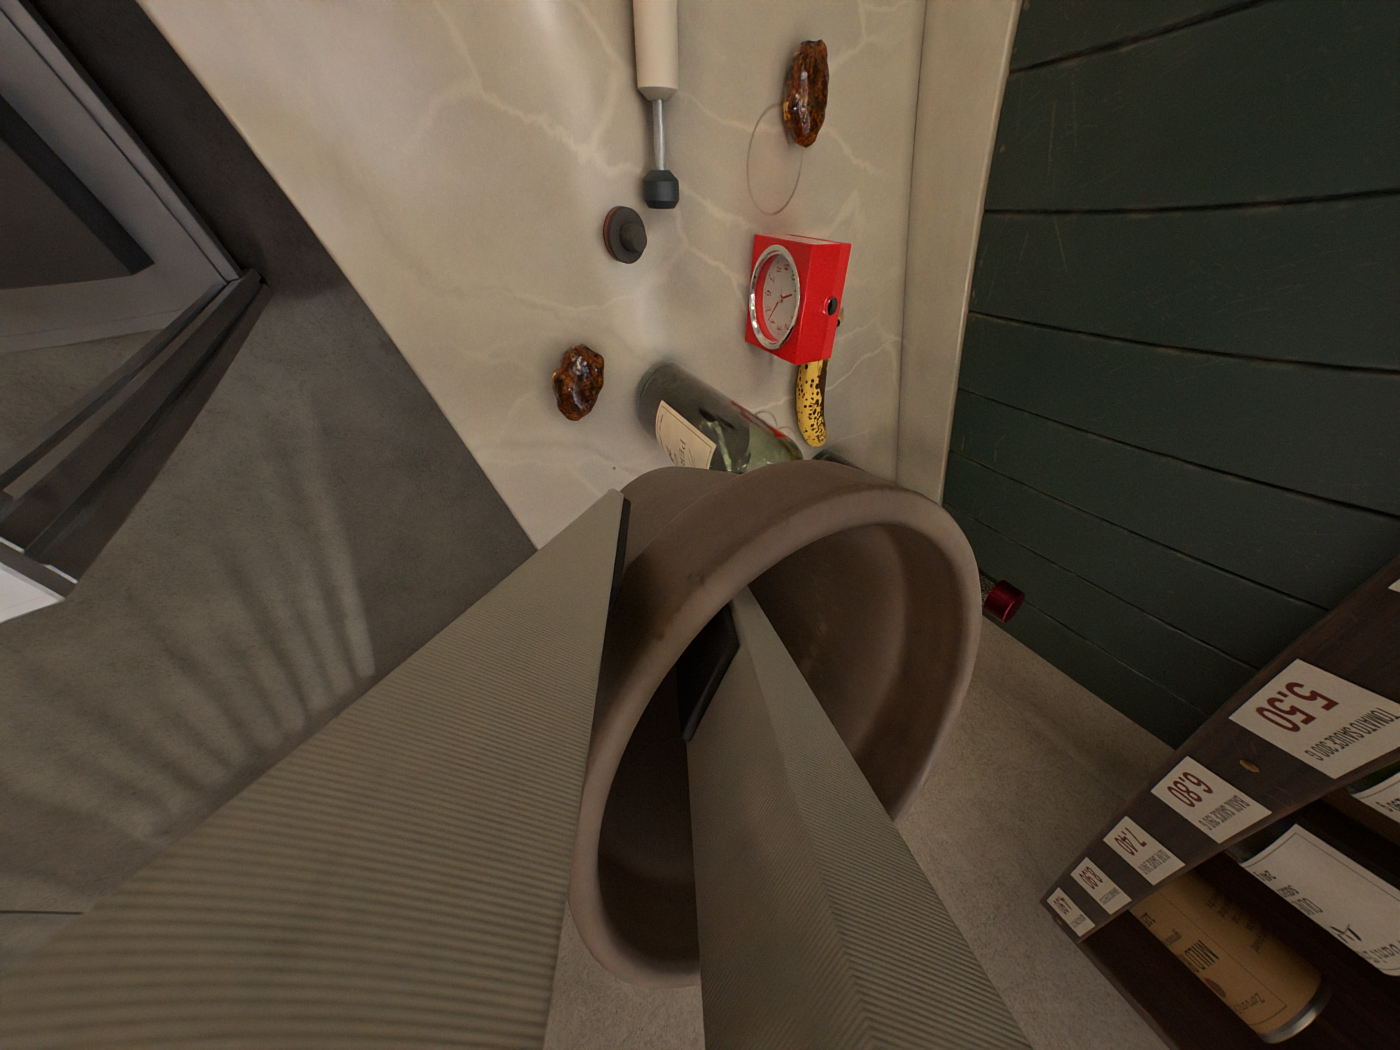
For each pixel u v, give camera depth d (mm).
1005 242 510
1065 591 659
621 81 359
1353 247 360
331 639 1304
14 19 695
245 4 267
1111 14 391
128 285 792
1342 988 518
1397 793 304
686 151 404
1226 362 425
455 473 1287
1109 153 420
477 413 399
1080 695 754
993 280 537
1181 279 421
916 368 676
